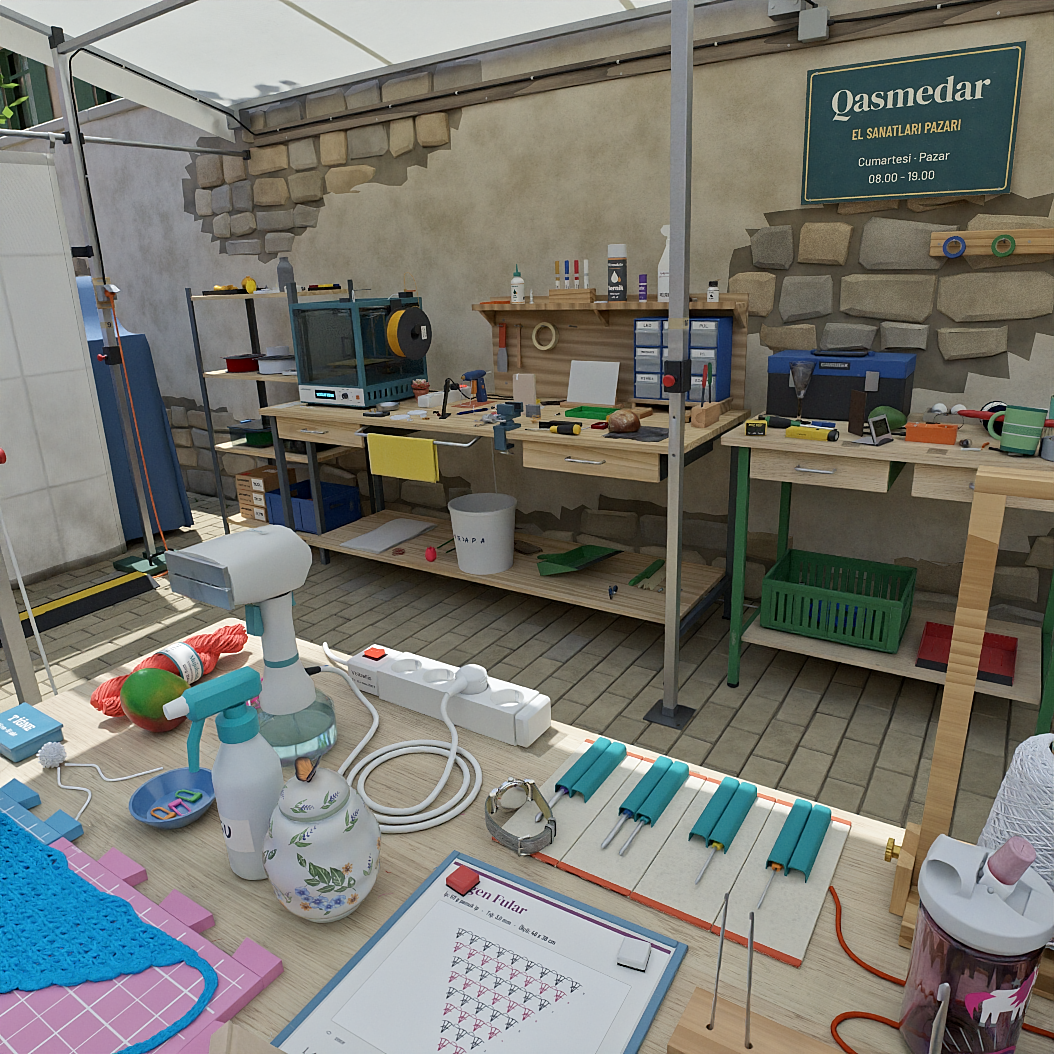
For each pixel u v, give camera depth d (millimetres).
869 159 2323
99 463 3368
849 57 2294
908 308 2403
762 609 2368
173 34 2973
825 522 2745
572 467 2384
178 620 3039
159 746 899
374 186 3404
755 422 2137
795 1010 546
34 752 888
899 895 617
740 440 2131
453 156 3144
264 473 3852
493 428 2470
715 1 2387
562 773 821
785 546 2686
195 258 4204
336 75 3250
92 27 2958
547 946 608
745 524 2229
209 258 4144
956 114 2167
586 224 2910
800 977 573
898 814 1813
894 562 2650
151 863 714
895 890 618
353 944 620
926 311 2382
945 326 2377
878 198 2340
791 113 2428
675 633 2160
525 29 2739
